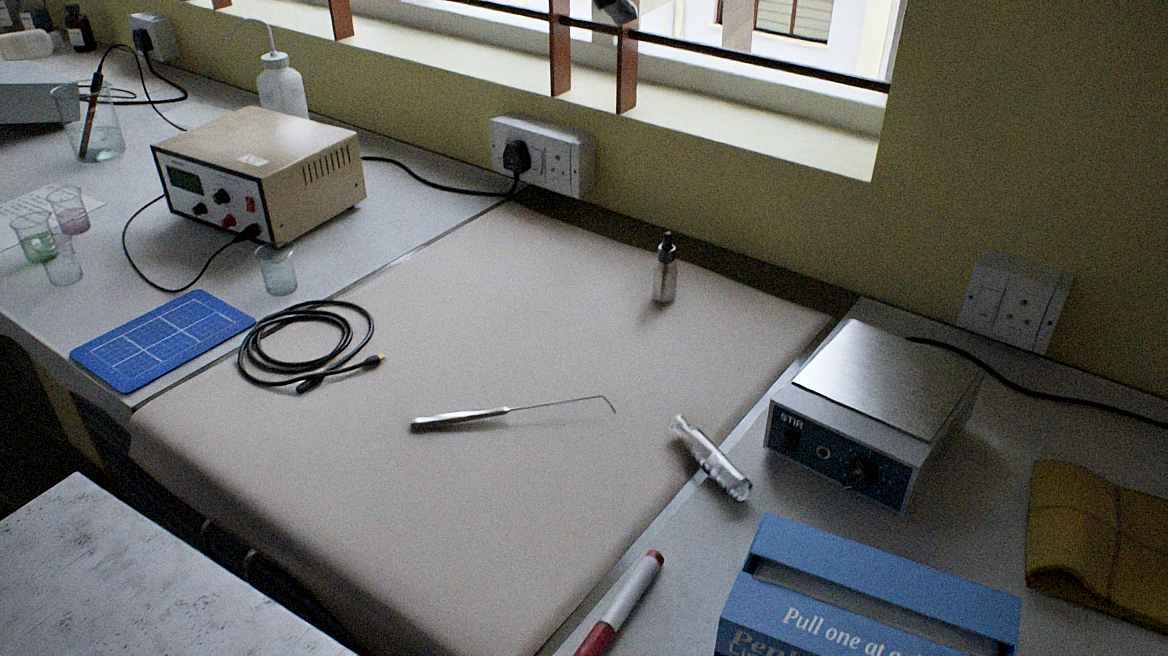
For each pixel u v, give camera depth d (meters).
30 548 0.735
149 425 0.899
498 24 1.463
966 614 0.632
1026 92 0.880
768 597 0.645
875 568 0.668
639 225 1.263
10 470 1.258
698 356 0.997
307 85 1.623
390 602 0.717
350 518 0.788
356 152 1.256
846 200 1.064
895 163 1.003
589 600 0.717
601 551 0.760
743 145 1.124
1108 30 0.809
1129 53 0.808
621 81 1.185
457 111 1.409
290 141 1.217
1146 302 0.905
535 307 1.082
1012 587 0.725
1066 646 0.677
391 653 0.718
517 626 0.693
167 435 0.885
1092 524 0.752
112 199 1.334
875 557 0.677
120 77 1.817
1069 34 0.831
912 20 0.915
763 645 0.626
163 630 0.668
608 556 0.755
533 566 0.745
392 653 0.717
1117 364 0.955
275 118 1.291
